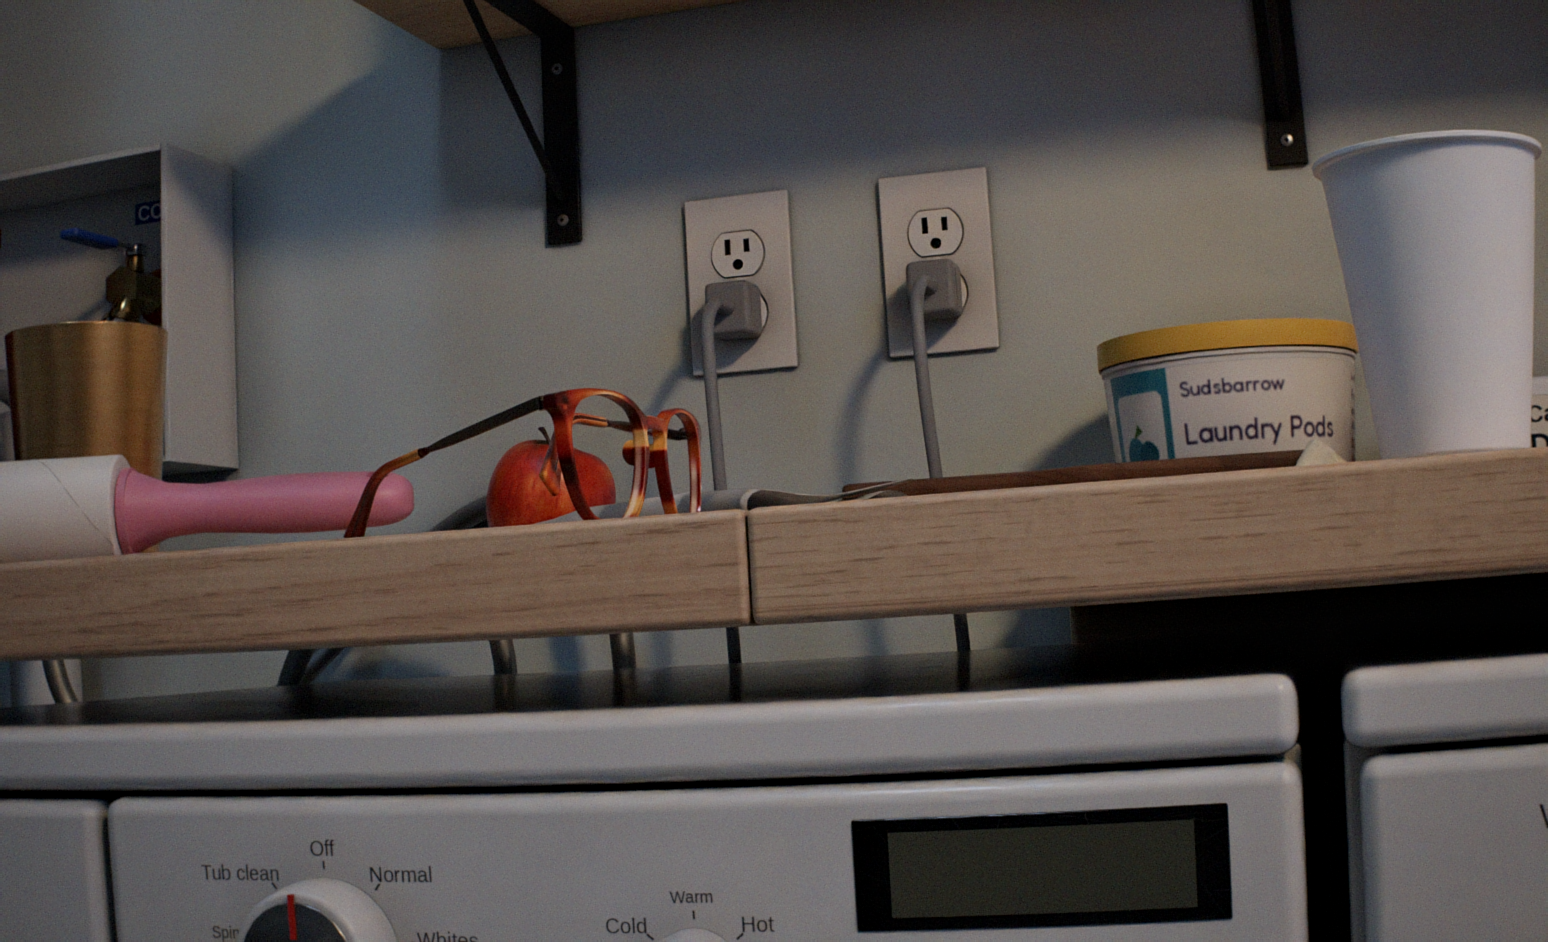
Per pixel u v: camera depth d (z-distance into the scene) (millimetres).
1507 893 497
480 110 1330
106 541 748
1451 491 502
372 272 1346
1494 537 498
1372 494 507
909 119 1249
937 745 544
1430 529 503
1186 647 851
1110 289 1209
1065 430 1212
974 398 1229
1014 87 1231
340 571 587
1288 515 513
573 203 1302
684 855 559
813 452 1255
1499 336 534
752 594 553
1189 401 1037
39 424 834
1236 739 522
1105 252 1211
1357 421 1164
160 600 604
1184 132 1201
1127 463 966
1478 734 505
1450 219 532
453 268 1329
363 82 1357
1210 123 1197
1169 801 524
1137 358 1055
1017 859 533
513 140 1322
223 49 1391
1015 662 805
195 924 602
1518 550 496
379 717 596
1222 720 523
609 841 566
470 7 1174
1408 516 504
